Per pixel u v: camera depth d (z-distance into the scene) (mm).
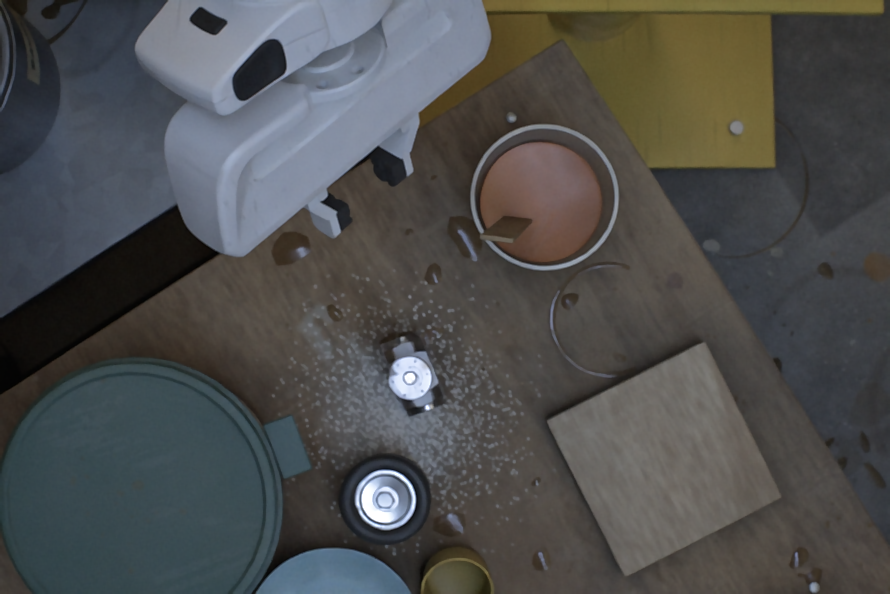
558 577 1075
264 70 736
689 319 1079
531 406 1078
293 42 737
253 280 1081
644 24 1975
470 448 1078
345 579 1071
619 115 1972
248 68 727
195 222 804
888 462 1972
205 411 949
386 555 1076
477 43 870
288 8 726
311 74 799
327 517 1077
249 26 728
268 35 725
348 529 1077
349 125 823
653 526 1061
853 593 1074
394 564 1076
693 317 1079
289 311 1080
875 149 1982
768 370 1078
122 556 948
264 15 728
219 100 725
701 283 1079
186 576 947
